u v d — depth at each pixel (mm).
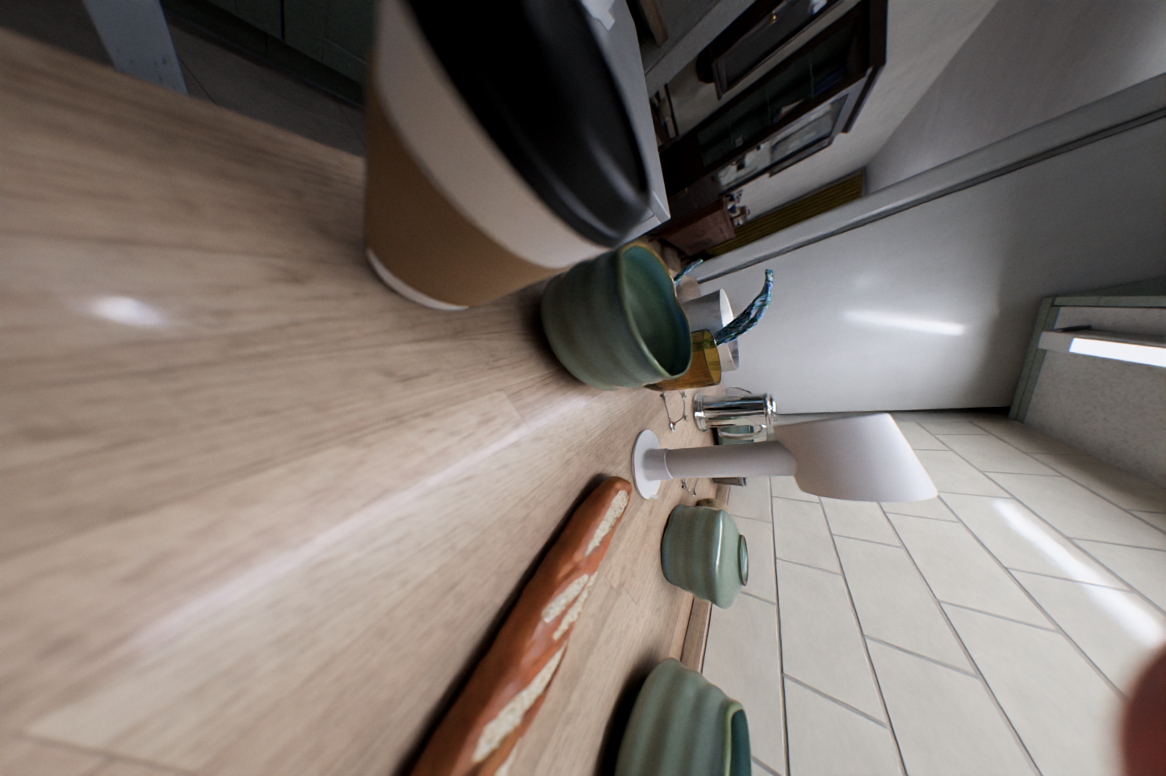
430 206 58
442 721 94
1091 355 340
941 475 415
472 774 83
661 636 248
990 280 435
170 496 61
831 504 417
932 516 354
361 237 97
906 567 303
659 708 170
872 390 604
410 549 97
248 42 626
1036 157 363
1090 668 203
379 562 89
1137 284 348
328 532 80
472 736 88
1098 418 363
